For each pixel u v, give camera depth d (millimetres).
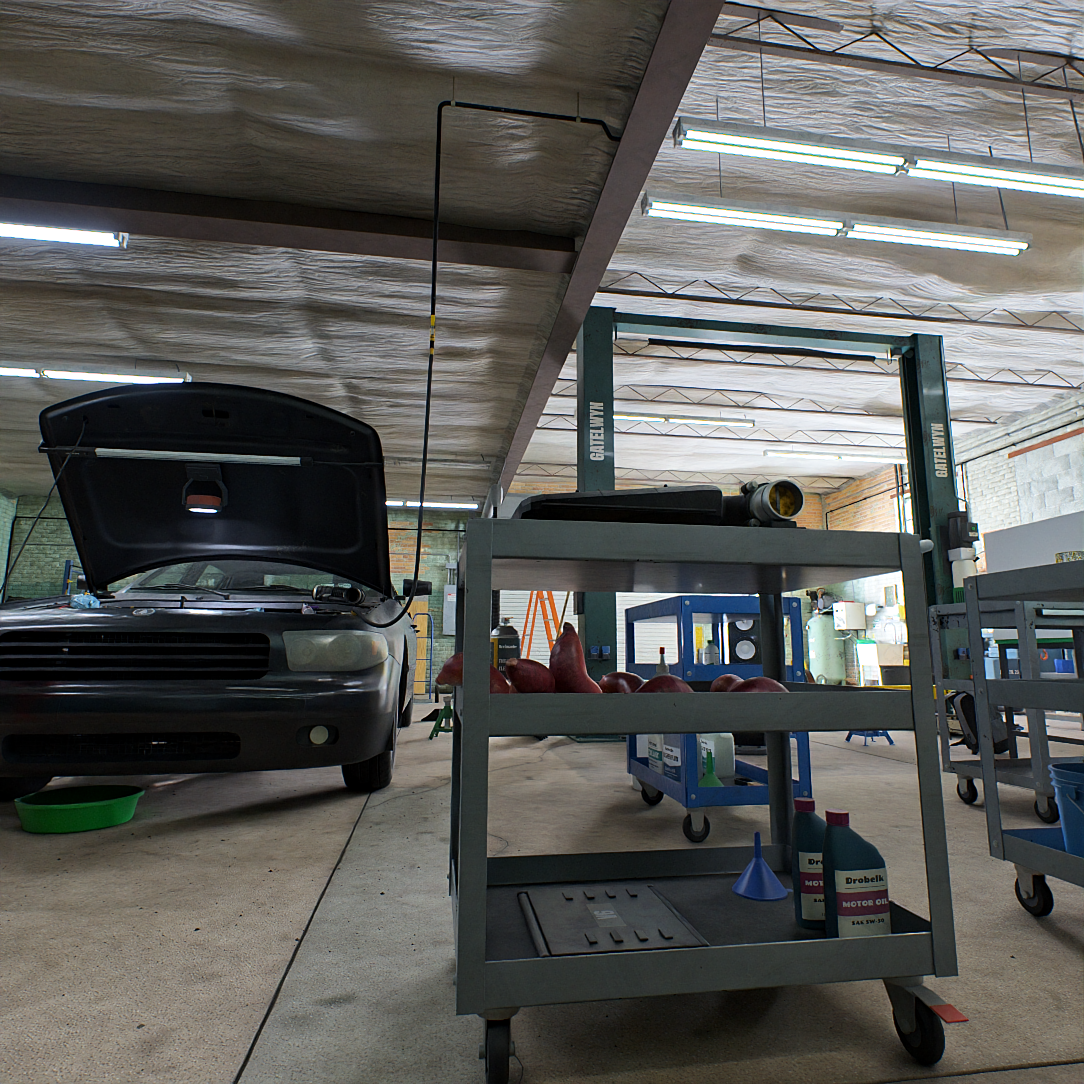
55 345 5974
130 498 3653
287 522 3859
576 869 1585
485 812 1051
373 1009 1272
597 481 5733
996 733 4668
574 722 1099
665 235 5270
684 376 7860
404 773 3841
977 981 1388
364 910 1767
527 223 4258
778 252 5431
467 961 1012
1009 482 9390
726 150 3423
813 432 10182
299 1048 1145
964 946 1556
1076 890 1933
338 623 2849
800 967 1093
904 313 6542
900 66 3625
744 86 3970
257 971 1424
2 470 9416
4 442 8739
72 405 3291
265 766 2624
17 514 11542
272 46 3085
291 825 2653
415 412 7444
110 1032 1192
